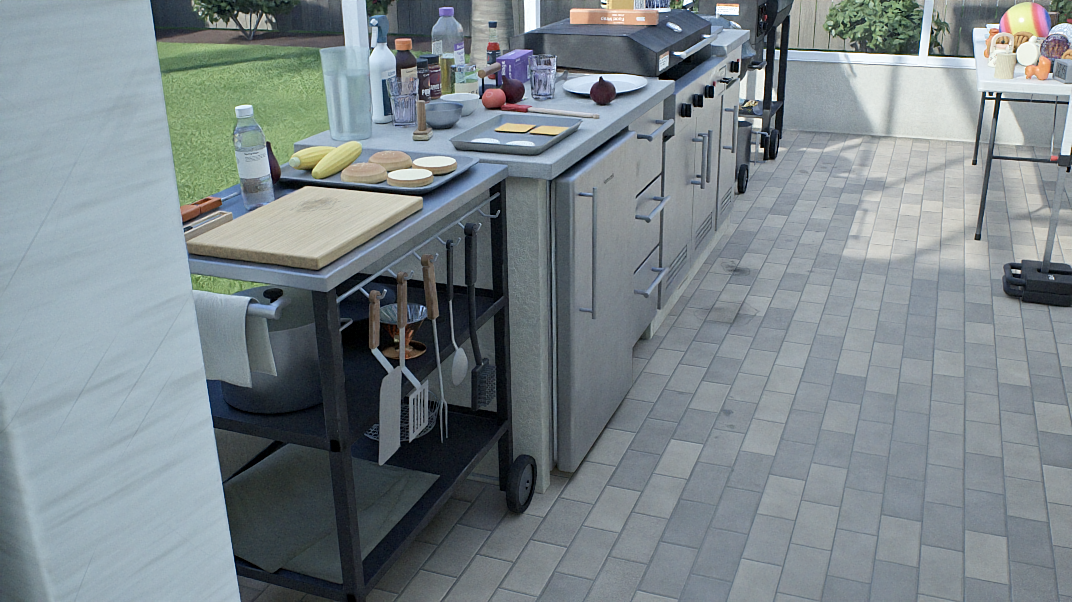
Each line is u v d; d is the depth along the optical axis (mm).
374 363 2127
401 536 2118
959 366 3369
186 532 217
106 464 195
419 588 2338
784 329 3676
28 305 175
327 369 1735
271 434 1837
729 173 4531
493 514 2613
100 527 197
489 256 2498
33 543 187
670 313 3832
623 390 3084
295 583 1955
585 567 2402
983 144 6262
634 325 3284
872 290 4017
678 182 3620
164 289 200
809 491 2687
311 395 1936
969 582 2320
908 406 3116
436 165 2230
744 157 5484
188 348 208
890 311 3816
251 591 2335
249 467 2367
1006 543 2455
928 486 2698
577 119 2656
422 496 2258
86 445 191
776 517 2579
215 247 1749
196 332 209
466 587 2339
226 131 6885
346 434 1796
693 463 2830
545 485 2701
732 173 4601
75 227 180
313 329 1898
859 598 2277
